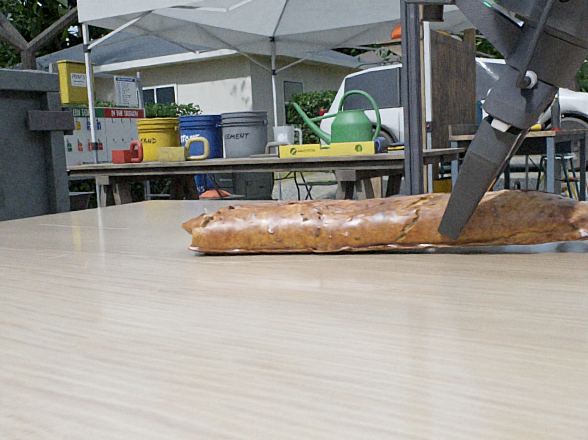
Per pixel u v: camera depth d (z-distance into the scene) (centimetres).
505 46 45.6
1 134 130.6
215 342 30.5
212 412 22.4
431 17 47.7
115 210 103.3
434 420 20.9
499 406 21.7
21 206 134.8
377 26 741.8
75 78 667.1
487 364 25.8
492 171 43.3
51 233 76.7
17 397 24.7
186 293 41.1
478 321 31.8
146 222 83.5
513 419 20.7
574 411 21.1
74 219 92.1
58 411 23.2
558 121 461.2
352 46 756.6
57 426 21.9
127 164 317.5
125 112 741.7
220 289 41.8
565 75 44.0
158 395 24.2
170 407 23.0
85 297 41.4
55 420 22.4
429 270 44.5
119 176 334.6
